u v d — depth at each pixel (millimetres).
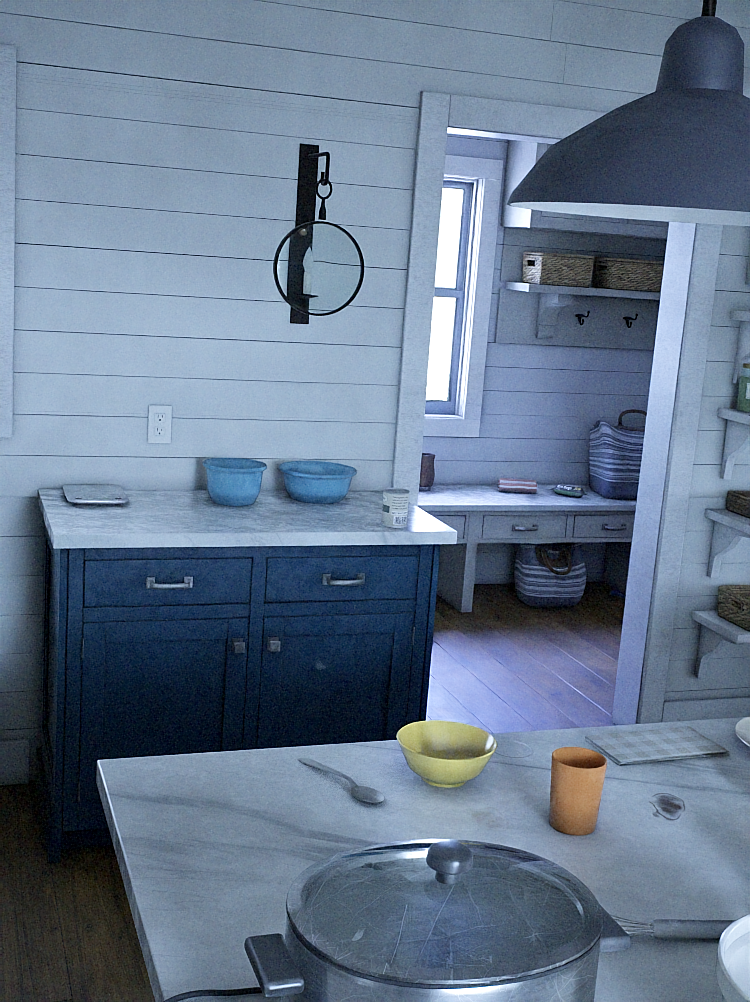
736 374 4328
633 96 4003
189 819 1660
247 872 1532
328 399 3887
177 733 3397
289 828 1655
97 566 3219
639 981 1361
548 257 5960
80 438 3665
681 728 2097
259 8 3570
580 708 4803
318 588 3432
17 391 3579
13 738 3792
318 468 3889
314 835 1640
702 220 1503
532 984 1043
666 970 1386
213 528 3320
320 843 1620
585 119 3945
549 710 4758
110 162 3542
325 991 1046
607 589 6593
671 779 1904
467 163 5977
